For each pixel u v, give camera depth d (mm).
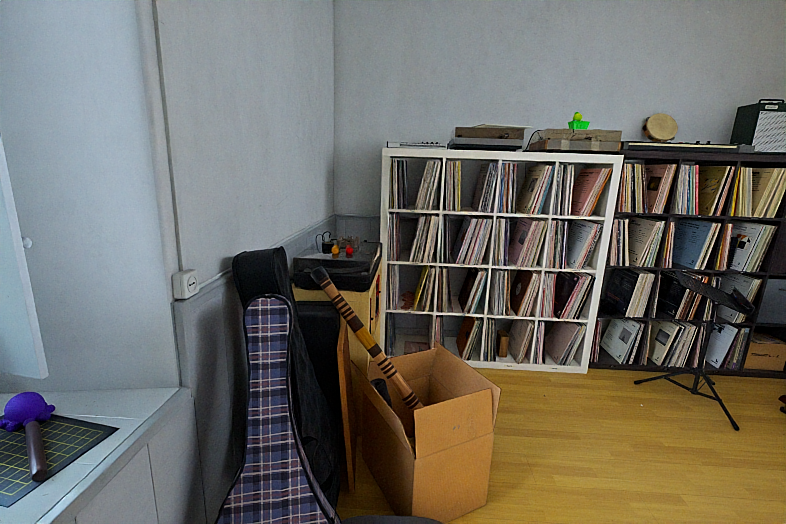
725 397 2475
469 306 2651
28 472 751
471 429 1475
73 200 918
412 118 2844
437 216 2529
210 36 1129
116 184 921
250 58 1403
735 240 2574
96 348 1009
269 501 1061
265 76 1549
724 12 2585
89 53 851
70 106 871
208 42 1120
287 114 1833
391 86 2800
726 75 2673
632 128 2783
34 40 833
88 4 830
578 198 2561
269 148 1625
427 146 2510
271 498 1063
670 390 2535
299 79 1994
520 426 2121
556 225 2487
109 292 979
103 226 940
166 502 994
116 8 838
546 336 3167
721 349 2772
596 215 2551
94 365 1019
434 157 2447
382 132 2878
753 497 1699
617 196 2497
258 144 1510
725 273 2798
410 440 1883
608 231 2474
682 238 2760
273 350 1094
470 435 1474
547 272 2595
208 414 1189
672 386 2585
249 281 1226
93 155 900
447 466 1448
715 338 2843
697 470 1845
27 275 759
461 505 1537
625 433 2094
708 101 2717
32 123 870
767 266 2565
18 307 767
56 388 1021
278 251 1278
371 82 2800
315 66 2291
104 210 932
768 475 1829
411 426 1956
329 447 1472
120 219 941
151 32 881
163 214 955
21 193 901
